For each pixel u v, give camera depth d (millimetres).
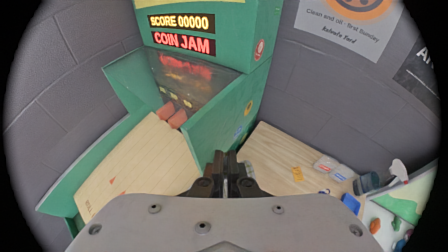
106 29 396
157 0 331
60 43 270
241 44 306
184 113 729
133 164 606
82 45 349
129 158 624
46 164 357
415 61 163
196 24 332
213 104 286
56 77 312
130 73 565
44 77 268
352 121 441
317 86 464
